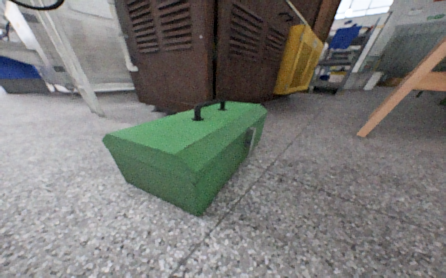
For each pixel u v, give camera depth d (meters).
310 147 0.520
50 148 0.463
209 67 0.505
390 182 0.356
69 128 0.624
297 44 0.854
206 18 0.419
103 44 1.310
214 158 0.222
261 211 0.270
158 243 0.215
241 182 0.341
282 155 0.462
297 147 0.517
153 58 0.625
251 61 0.639
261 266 0.192
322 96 1.895
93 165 0.386
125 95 1.516
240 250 0.209
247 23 0.518
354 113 1.037
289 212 0.270
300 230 0.239
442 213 0.277
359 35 1.646
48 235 0.221
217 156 0.230
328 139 0.591
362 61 3.942
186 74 0.558
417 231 0.243
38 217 0.247
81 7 1.130
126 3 0.566
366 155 0.477
